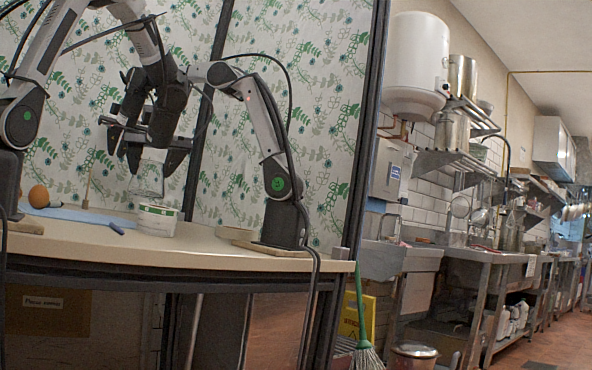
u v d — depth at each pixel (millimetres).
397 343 2084
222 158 1370
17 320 1222
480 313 2410
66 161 1129
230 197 1314
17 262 470
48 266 504
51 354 1340
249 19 1402
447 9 3321
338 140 1072
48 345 1334
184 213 1412
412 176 2955
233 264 727
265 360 1466
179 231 999
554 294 4540
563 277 4965
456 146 2824
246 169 1284
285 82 1231
